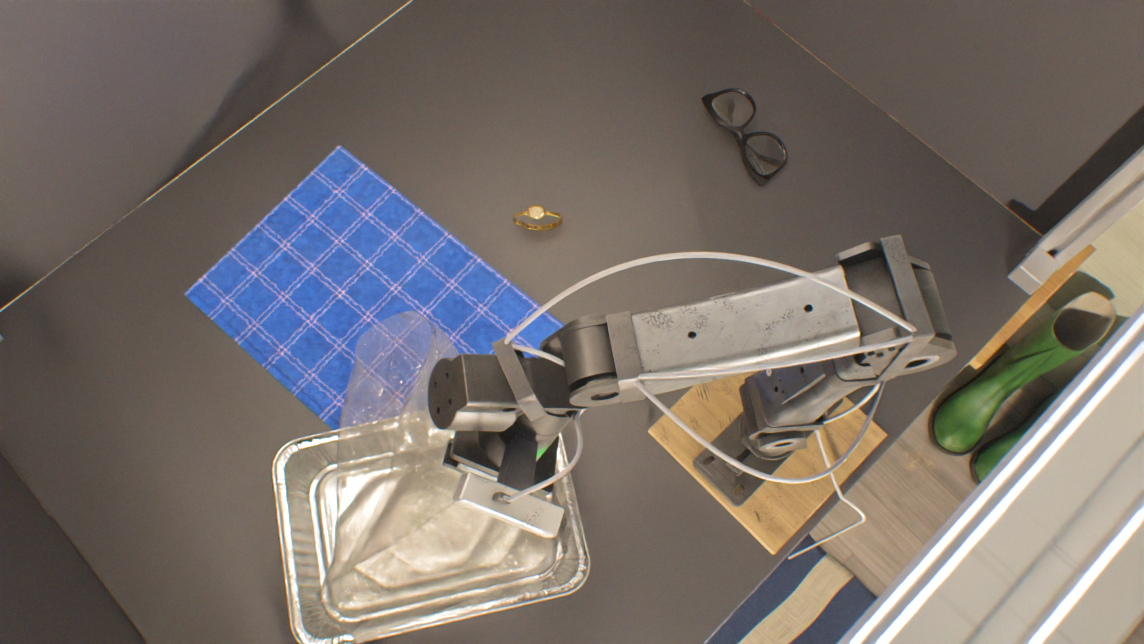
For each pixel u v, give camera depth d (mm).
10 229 1118
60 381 1168
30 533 1014
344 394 1153
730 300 736
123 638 1011
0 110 991
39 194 1112
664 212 1237
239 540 1097
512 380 765
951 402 2042
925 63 1166
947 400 2061
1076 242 1121
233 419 1148
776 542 1078
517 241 1226
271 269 1212
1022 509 231
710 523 1096
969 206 1234
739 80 1307
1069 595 226
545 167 1263
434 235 1226
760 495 1097
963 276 1200
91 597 1023
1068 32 980
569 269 1211
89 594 1025
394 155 1273
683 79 1309
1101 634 221
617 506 1105
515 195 1249
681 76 1310
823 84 1303
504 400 761
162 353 1179
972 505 258
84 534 1102
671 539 1091
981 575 226
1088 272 1805
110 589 1080
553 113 1292
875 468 2037
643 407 1146
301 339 1178
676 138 1276
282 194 1255
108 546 1097
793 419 946
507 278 1208
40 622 868
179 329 1190
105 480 1124
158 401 1157
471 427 779
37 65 985
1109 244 1716
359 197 1247
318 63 1311
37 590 917
